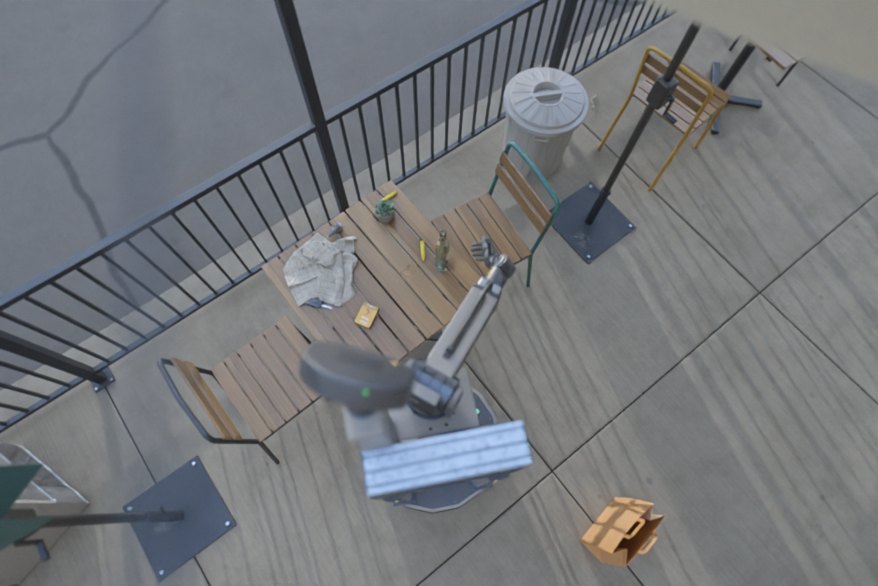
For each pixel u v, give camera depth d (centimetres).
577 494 254.9
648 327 287.5
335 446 261.9
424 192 317.7
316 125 225.3
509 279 297.1
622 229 309.1
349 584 239.2
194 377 205.2
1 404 239.1
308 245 221.1
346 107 230.4
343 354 102.0
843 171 327.6
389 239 223.3
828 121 342.1
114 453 259.1
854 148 334.3
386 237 223.6
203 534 245.3
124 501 251.0
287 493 253.4
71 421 264.6
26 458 247.6
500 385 274.5
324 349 102.1
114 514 195.7
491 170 324.3
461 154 328.4
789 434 266.9
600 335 285.4
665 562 244.2
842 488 257.6
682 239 308.2
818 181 324.6
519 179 234.1
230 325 284.7
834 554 246.6
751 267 301.9
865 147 334.7
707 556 245.4
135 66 20.3
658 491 255.9
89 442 260.9
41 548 153.5
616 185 321.5
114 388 271.1
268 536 246.2
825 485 258.0
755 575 242.8
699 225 311.8
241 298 290.7
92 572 239.7
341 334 207.4
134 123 19.1
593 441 264.4
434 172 323.1
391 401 96.3
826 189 322.5
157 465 14.3
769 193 320.9
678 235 309.1
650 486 256.7
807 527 250.7
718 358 281.4
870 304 294.3
